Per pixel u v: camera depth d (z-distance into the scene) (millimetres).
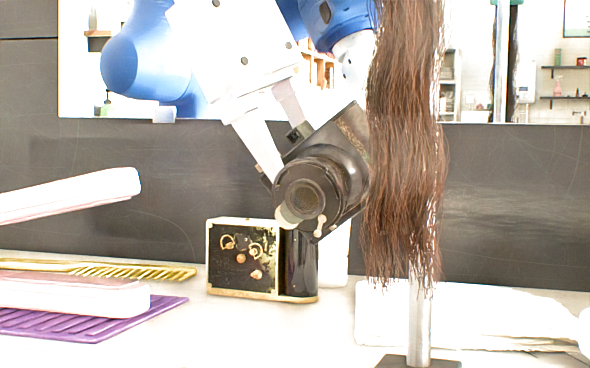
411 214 376
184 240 813
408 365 443
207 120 797
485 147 719
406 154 375
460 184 728
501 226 719
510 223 717
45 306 560
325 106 700
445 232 734
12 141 866
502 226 719
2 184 873
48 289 558
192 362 463
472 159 723
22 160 864
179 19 536
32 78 854
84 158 841
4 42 862
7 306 570
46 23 845
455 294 615
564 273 705
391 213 375
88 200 545
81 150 842
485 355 490
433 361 452
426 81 368
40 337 507
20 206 561
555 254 707
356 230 759
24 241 869
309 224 512
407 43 370
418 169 373
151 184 820
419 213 372
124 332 528
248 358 474
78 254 850
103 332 515
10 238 874
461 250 731
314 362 468
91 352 480
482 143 720
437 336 511
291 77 564
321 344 508
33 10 849
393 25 370
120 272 722
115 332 520
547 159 704
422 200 370
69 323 531
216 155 797
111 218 836
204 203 804
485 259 725
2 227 877
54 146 851
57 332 512
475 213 725
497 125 715
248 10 544
